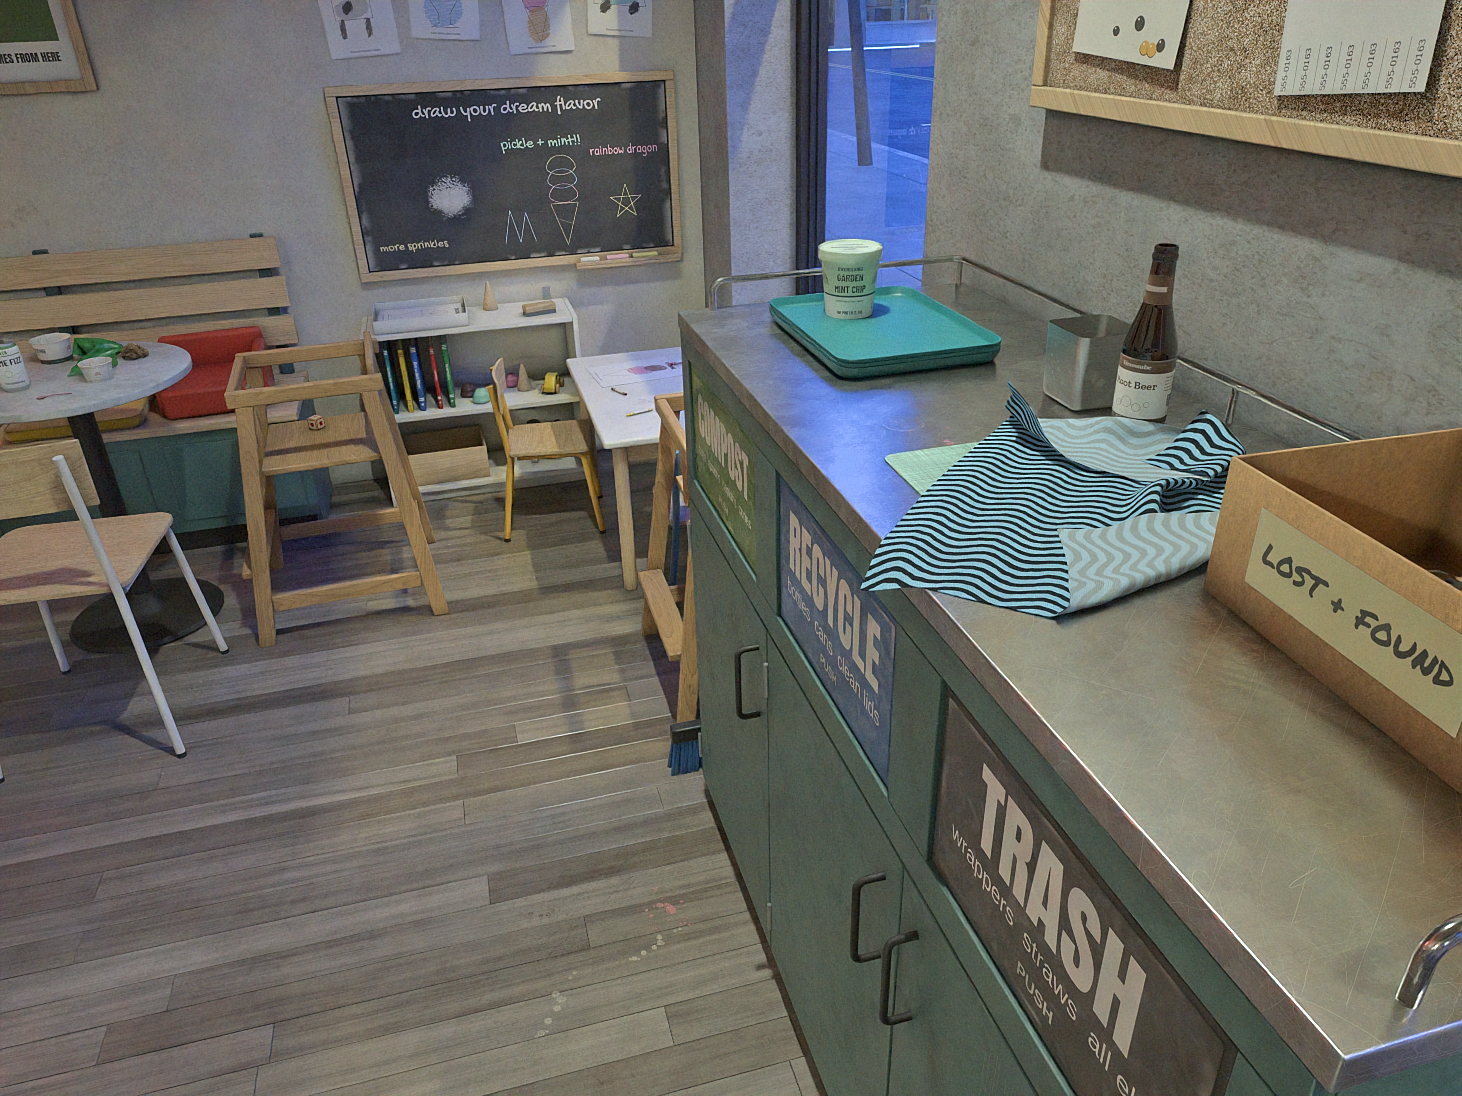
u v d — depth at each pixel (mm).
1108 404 1344
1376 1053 539
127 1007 1889
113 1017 1871
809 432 1308
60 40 3092
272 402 2707
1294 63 1122
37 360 2867
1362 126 1058
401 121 3416
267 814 2330
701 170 3749
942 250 2039
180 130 3286
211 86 3255
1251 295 1272
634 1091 1716
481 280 3738
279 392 2701
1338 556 781
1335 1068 540
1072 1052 829
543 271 3782
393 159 3461
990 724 873
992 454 1223
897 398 1407
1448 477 947
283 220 3480
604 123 3585
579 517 3612
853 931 1225
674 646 2483
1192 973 650
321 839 2255
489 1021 1842
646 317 3962
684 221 3837
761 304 1847
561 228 3705
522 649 2892
